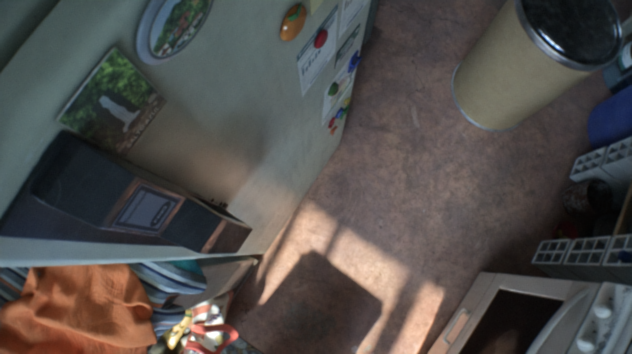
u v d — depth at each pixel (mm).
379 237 1491
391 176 1548
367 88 1641
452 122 1600
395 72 1658
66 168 193
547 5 999
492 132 1588
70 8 176
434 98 1627
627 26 1527
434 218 1505
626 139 1225
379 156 1568
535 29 990
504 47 1144
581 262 1152
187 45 251
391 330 1405
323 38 484
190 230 335
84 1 177
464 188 1532
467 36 1701
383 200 1525
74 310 551
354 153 1572
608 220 1387
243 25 303
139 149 272
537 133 1585
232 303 1437
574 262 1213
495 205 1513
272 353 1390
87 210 211
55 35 172
